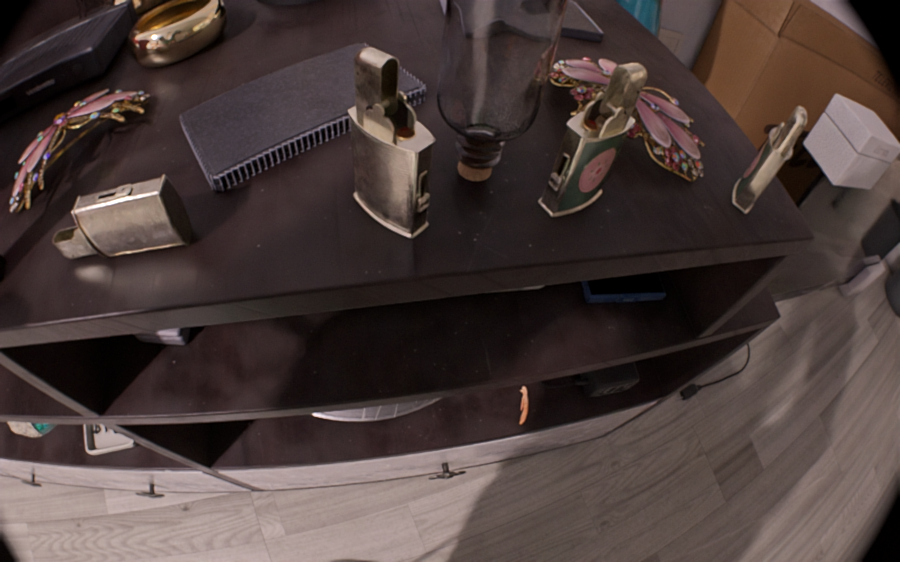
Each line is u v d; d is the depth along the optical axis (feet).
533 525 2.237
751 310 1.118
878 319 3.252
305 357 0.954
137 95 0.672
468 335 1.014
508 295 1.077
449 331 1.016
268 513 2.149
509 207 0.609
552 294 1.088
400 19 0.908
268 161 0.611
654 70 0.905
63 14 1.145
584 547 2.169
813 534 2.097
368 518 2.202
